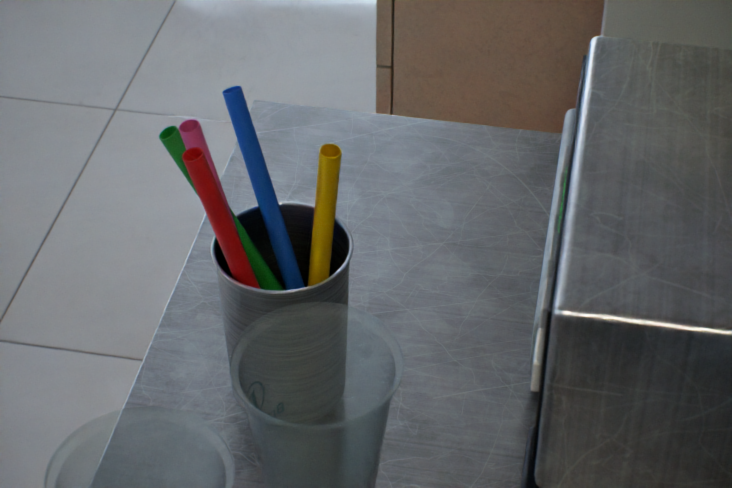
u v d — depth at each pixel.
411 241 1.071
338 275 0.869
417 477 0.903
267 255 0.935
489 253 1.061
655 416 0.593
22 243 2.386
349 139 1.165
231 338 0.902
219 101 2.686
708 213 0.611
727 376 0.572
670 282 0.579
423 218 1.091
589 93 0.678
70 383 2.149
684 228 0.604
